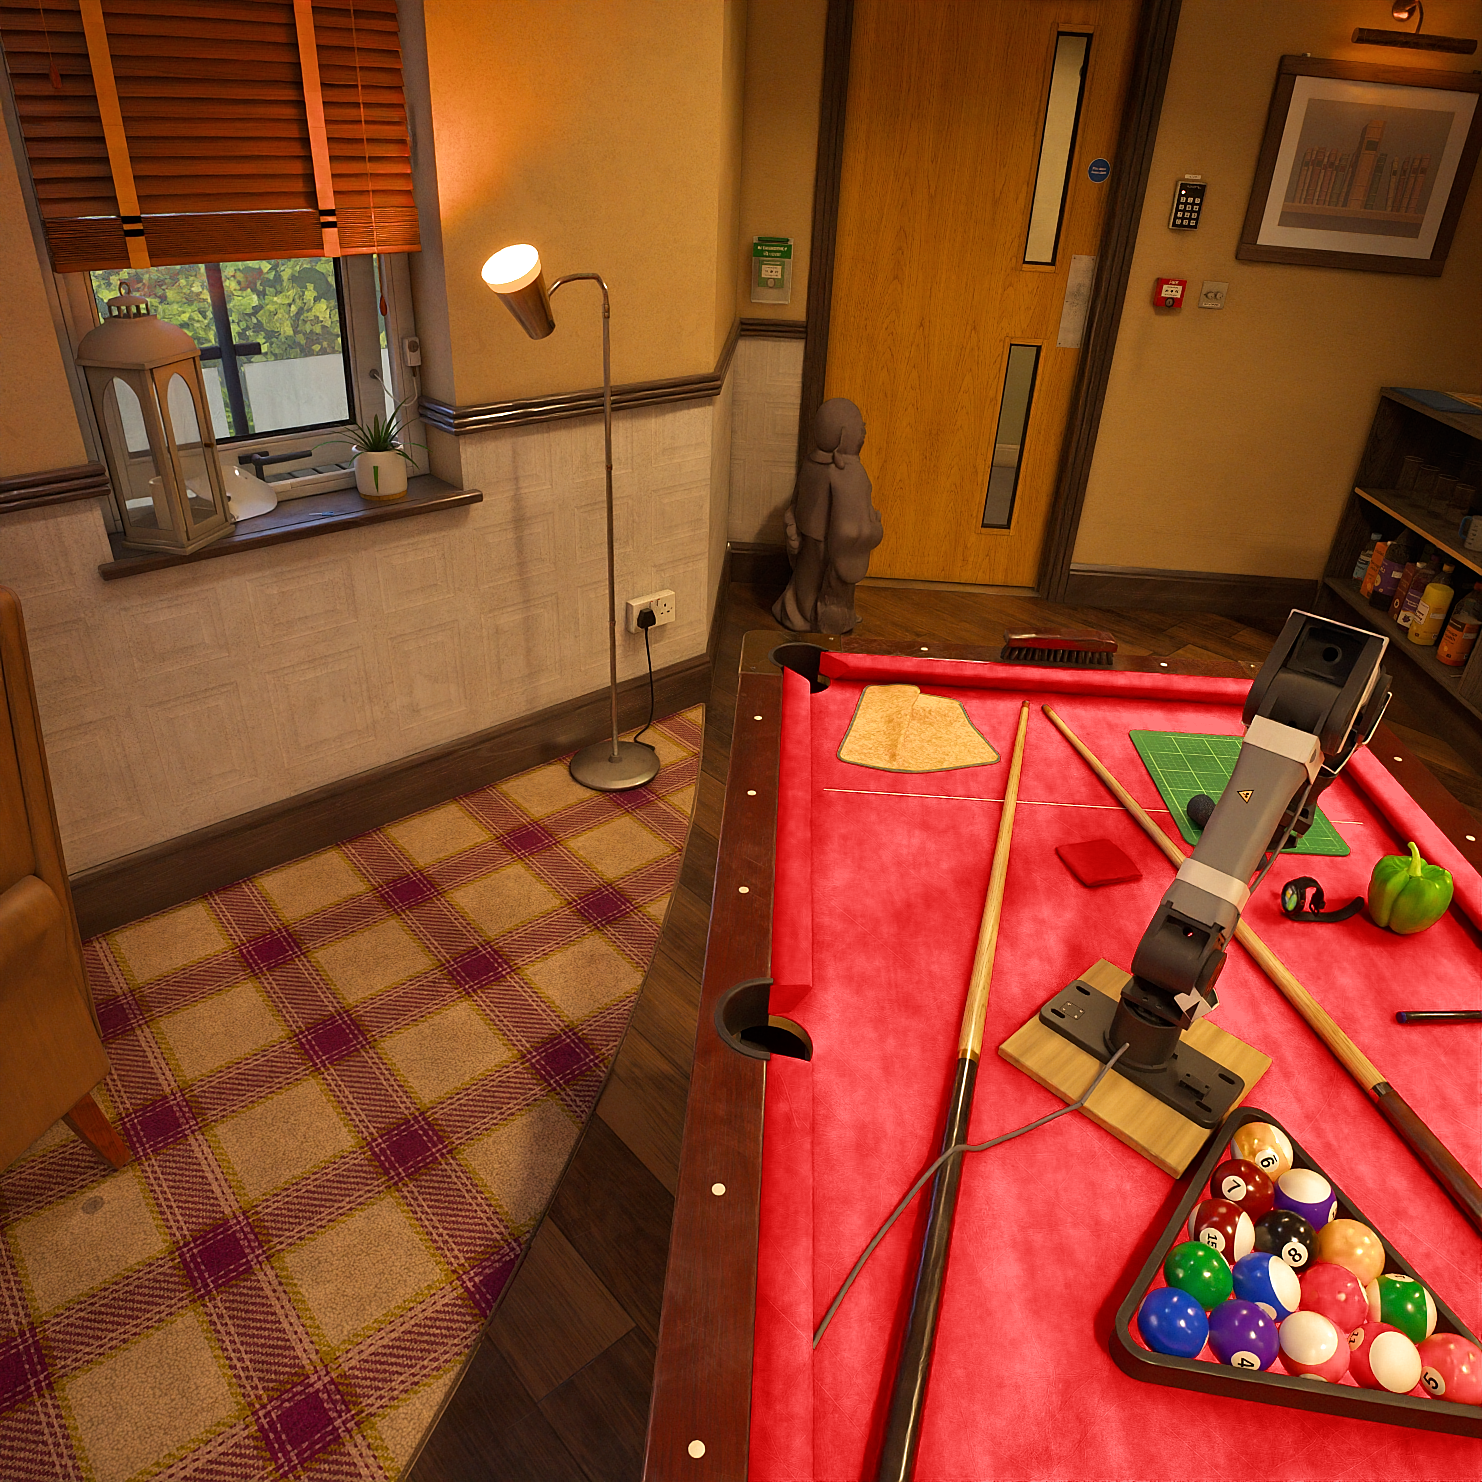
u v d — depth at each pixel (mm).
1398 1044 1020
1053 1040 996
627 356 2493
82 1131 1576
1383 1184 875
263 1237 1579
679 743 2941
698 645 3076
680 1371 686
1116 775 1452
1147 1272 768
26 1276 1494
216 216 1813
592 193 2254
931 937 1139
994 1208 847
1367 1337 711
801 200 3350
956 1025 1026
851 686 1653
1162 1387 721
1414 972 1115
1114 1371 731
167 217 1769
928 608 3884
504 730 2692
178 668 2068
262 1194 1645
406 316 2249
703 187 2439
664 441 2677
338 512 2179
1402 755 1459
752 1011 1026
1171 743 1530
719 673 3344
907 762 1448
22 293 1638
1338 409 3581
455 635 2488
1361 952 1141
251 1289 1505
